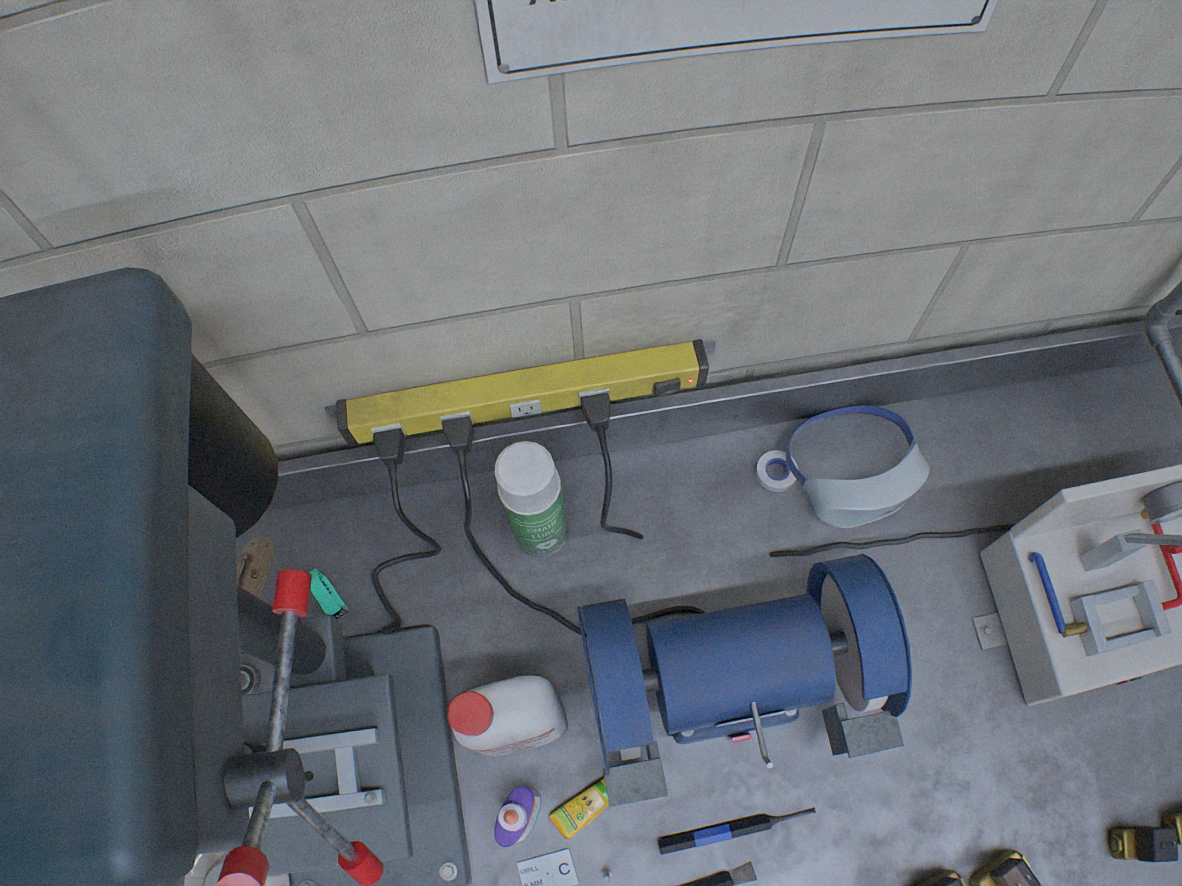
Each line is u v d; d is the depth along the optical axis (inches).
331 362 32.77
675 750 37.23
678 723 31.99
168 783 14.61
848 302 35.31
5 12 16.26
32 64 17.70
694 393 39.66
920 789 36.09
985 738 36.81
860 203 28.96
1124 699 37.11
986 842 35.01
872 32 21.57
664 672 31.58
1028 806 35.51
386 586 40.56
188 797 15.24
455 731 30.98
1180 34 22.65
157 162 21.56
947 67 23.23
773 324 36.05
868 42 22.01
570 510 41.79
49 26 16.92
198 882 34.85
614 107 23.05
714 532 41.12
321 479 39.91
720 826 35.41
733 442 42.92
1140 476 31.96
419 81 20.98
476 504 42.05
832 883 34.71
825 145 25.85
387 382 35.00
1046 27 22.06
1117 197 30.67
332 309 29.56
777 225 29.48
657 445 42.98
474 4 19.00
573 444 41.24
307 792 28.85
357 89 20.81
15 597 14.96
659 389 36.07
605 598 40.04
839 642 33.55
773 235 30.00
